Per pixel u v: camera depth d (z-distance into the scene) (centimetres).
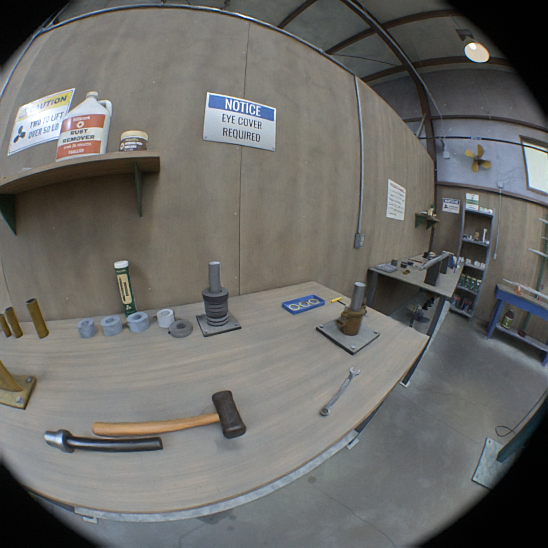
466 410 61.8
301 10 114.4
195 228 76.8
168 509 10.5
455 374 103.8
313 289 103.7
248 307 82.4
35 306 37.5
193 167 69.3
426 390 101.6
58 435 11.9
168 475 17.3
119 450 17.6
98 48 25.5
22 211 35.5
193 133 64.8
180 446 24.0
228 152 74.1
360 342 54.8
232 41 53.6
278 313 77.9
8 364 19.0
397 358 46.6
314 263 115.4
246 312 78.1
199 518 32.8
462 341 144.7
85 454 13.8
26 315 42.7
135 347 50.2
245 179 81.2
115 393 32.0
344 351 53.5
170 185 67.1
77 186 48.3
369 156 119.2
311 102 84.7
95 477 10.3
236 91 65.9
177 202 70.4
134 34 30.7
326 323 67.3
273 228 94.9
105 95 40.7
